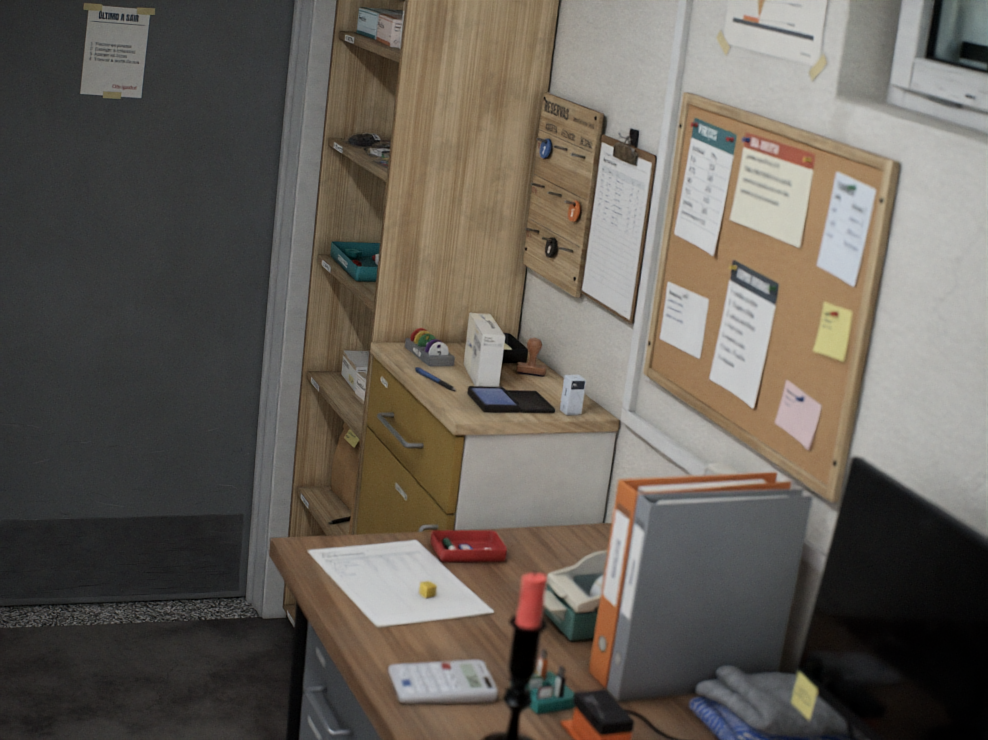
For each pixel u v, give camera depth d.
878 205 2.227
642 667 2.283
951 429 2.101
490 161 3.301
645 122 2.920
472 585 2.628
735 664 2.350
